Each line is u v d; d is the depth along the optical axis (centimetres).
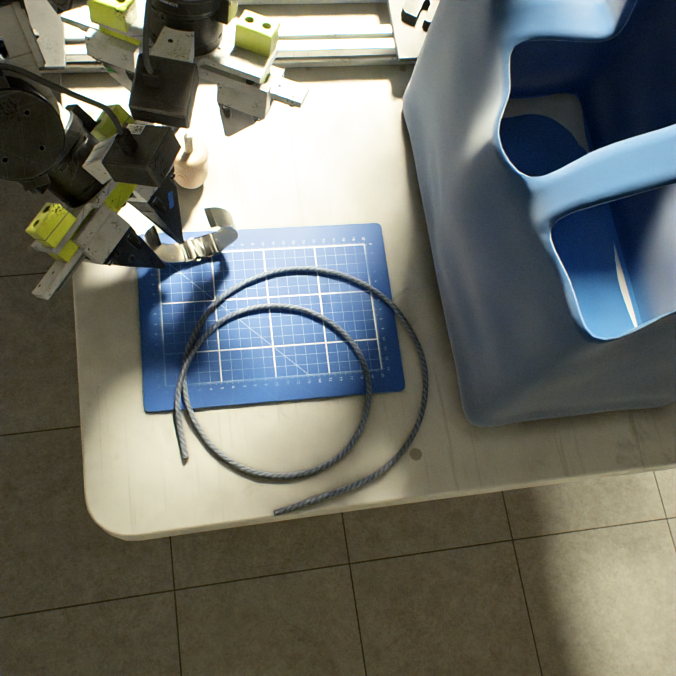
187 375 75.1
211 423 74.3
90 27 66.1
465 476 75.9
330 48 85.3
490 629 143.8
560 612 146.4
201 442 73.6
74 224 65.4
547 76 87.6
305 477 73.9
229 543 142.5
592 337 53.4
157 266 73.2
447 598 144.5
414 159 85.1
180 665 135.4
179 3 58.8
